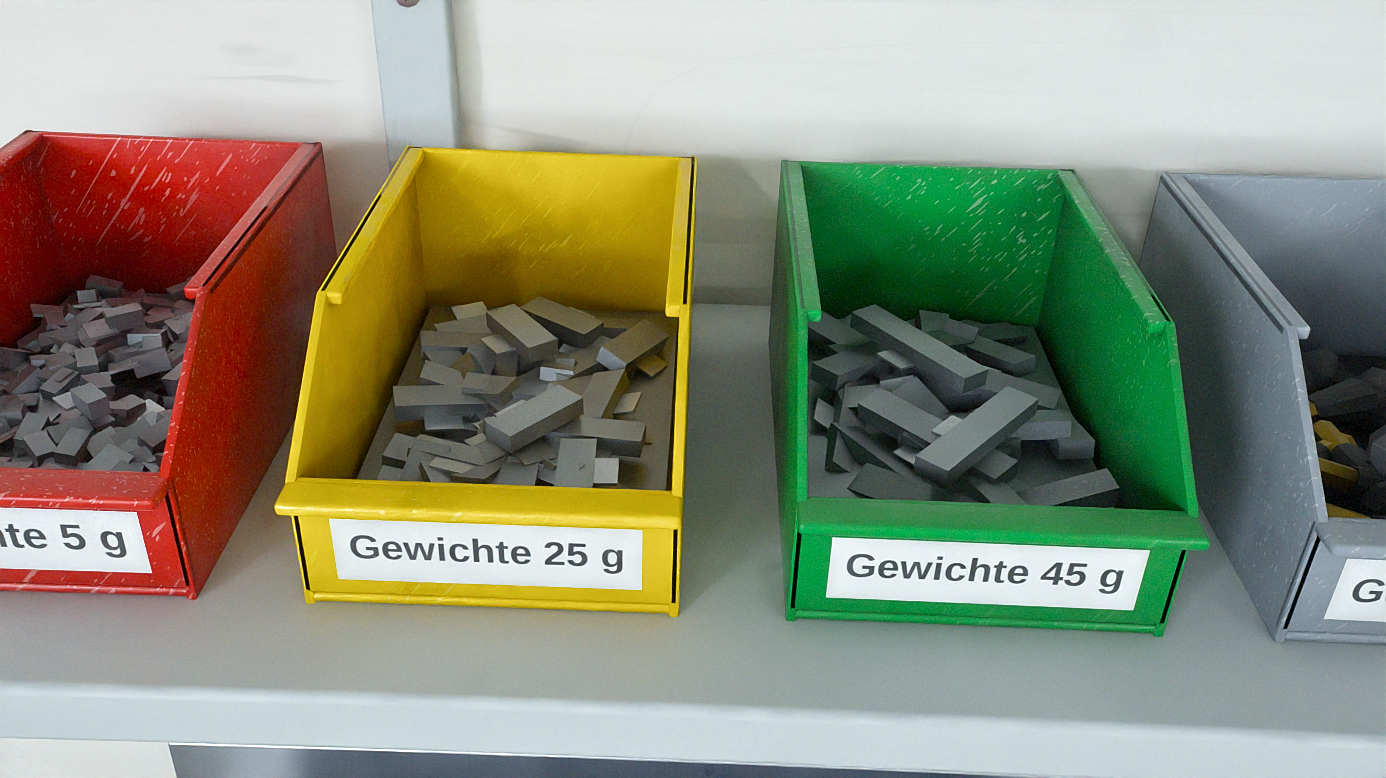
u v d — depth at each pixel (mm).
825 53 471
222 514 364
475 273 468
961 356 411
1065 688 328
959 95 478
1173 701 326
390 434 396
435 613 346
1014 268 461
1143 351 361
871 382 429
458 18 468
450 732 324
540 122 488
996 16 462
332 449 358
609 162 443
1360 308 466
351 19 469
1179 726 319
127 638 335
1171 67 471
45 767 690
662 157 443
